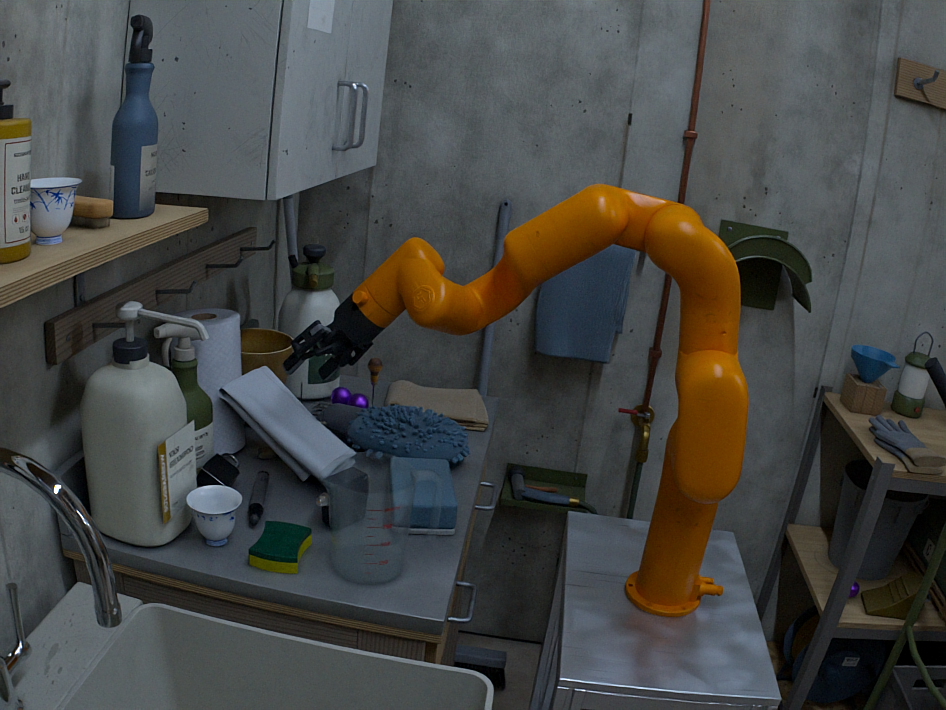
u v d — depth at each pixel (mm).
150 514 1012
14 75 778
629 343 2000
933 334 1887
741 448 1009
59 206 766
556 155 1870
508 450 2133
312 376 1571
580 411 2074
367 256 2005
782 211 1844
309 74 1103
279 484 1261
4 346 865
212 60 1009
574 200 1046
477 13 1777
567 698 1026
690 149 1798
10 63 763
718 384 980
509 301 1178
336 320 1202
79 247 784
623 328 1989
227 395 1263
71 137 935
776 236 1862
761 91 1755
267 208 1759
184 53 1009
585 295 1887
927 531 1831
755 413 2020
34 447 959
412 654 1018
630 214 1119
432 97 1857
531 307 2000
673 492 1130
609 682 1006
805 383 1977
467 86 1839
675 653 1075
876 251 1841
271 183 1059
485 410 1610
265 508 1185
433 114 1870
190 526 1104
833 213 1827
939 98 1669
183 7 986
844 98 1730
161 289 1236
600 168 1868
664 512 1138
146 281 1197
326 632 1024
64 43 863
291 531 1085
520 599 2285
